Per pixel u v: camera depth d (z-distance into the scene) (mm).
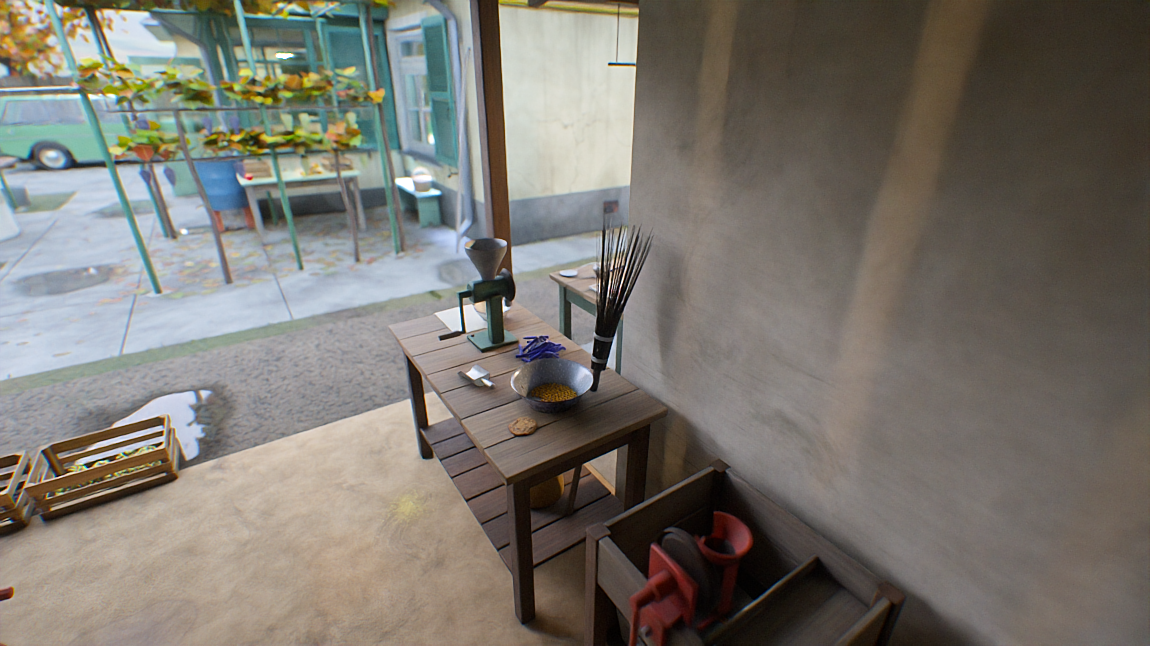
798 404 1437
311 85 4936
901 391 1189
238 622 1912
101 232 6615
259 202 7081
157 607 1965
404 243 5919
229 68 6415
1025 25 868
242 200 6559
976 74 938
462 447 2514
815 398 1387
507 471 1551
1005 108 915
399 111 7548
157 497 2475
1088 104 829
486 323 2465
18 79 11712
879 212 1135
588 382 1869
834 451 1377
